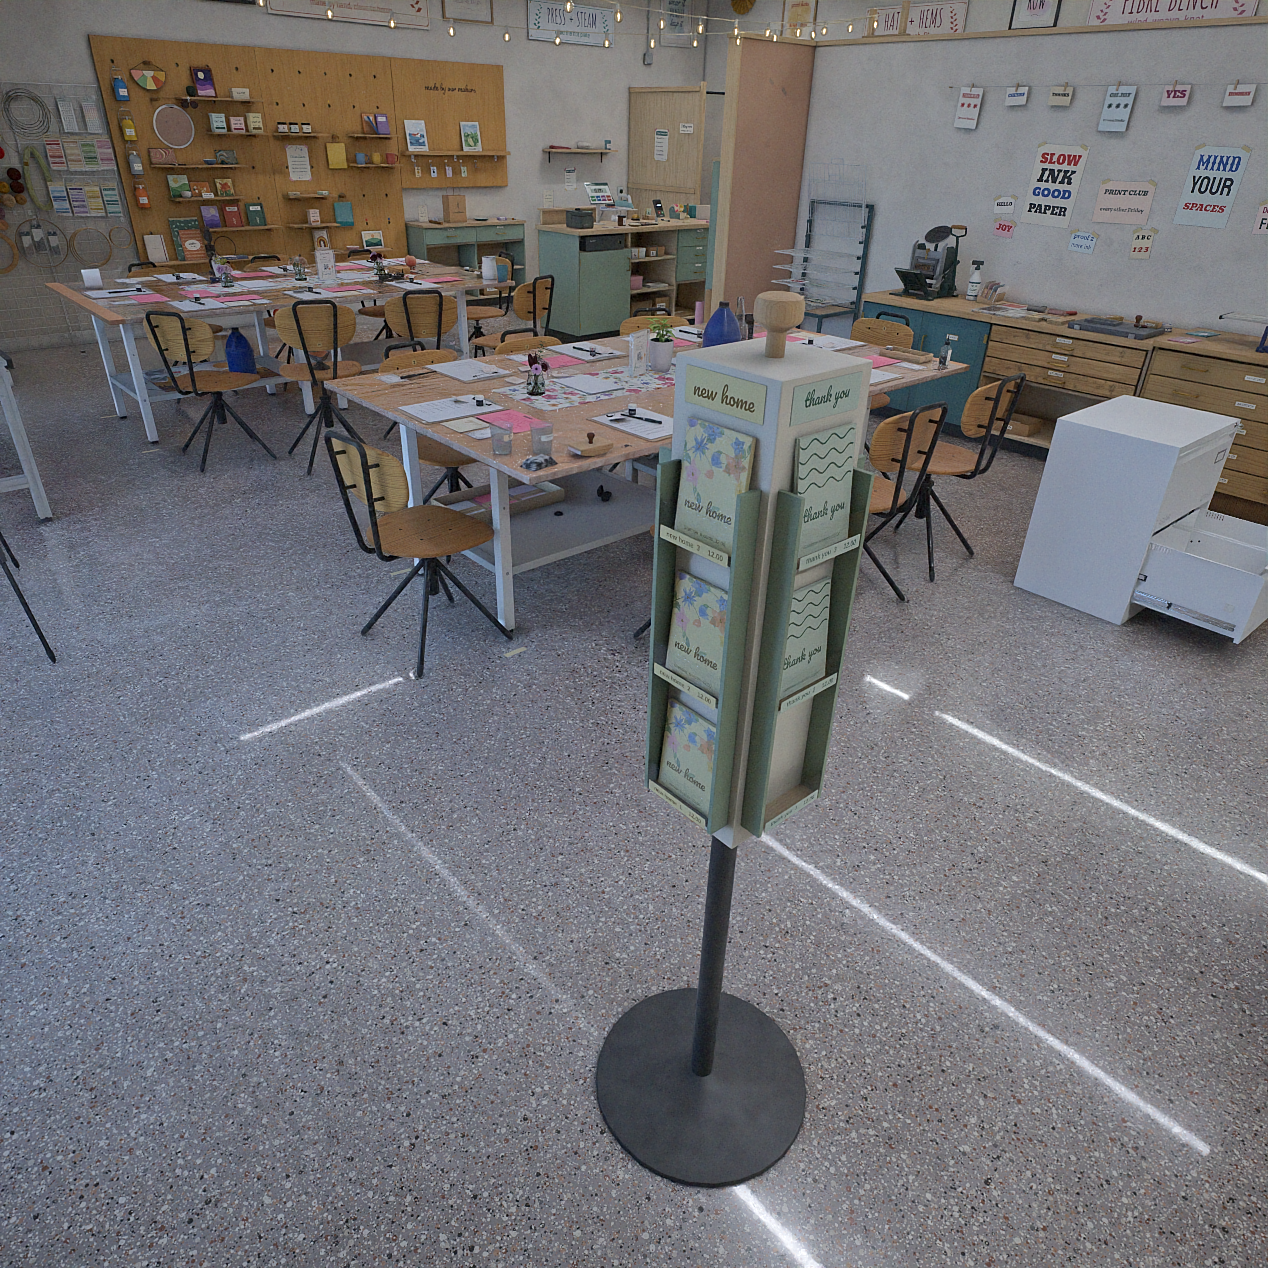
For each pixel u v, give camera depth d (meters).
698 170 9.368
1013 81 5.182
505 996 1.936
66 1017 1.864
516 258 9.390
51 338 7.139
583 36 9.127
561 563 3.857
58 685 2.942
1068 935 2.123
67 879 2.200
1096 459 3.359
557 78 9.139
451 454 3.737
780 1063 1.795
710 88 10.307
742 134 5.910
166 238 7.352
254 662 3.096
